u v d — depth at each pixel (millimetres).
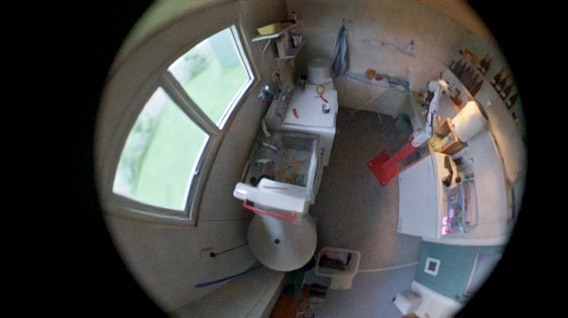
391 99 1924
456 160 861
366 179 1766
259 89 966
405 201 1376
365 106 2263
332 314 813
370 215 1530
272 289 663
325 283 1125
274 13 731
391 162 1533
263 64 912
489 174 382
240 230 874
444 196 761
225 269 576
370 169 1816
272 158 1095
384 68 1444
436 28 521
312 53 1504
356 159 1915
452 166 877
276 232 766
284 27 741
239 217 874
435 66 1009
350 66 1588
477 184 541
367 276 1110
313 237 755
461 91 762
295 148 1264
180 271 214
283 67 1334
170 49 174
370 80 1474
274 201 604
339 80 1872
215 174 622
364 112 2333
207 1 136
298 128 1111
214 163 610
